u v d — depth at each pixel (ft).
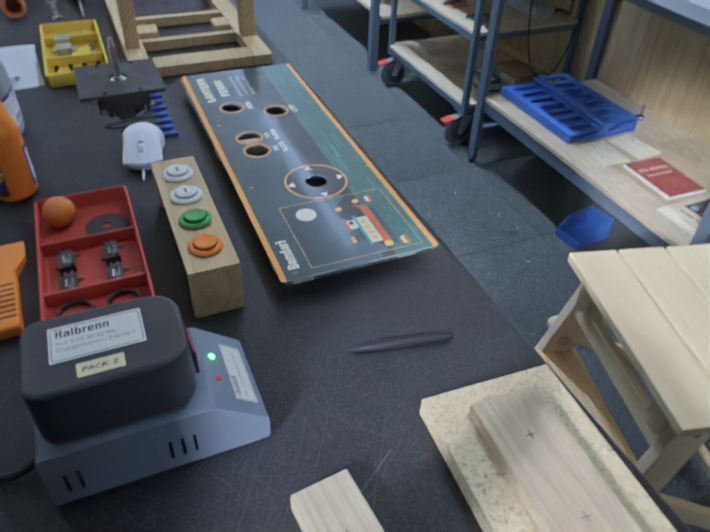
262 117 2.894
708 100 7.137
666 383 2.953
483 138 9.247
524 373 1.772
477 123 8.291
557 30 8.429
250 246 2.268
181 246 1.959
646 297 3.419
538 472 1.485
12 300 1.944
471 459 1.551
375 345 1.880
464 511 1.507
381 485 1.553
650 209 6.167
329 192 2.429
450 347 1.919
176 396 1.449
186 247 1.956
